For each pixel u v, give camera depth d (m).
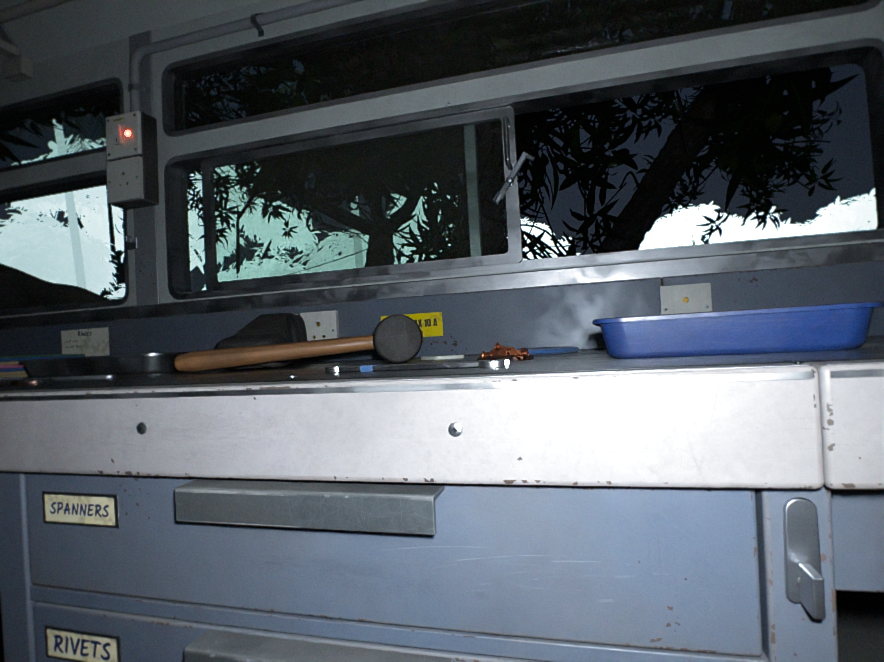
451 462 0.312
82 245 20.177
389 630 0.347
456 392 0.312
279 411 0.343
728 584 0.292
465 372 0.360
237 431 0.352
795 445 0.264
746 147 7.430
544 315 0.820
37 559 0.429
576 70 0.852
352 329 0.907
